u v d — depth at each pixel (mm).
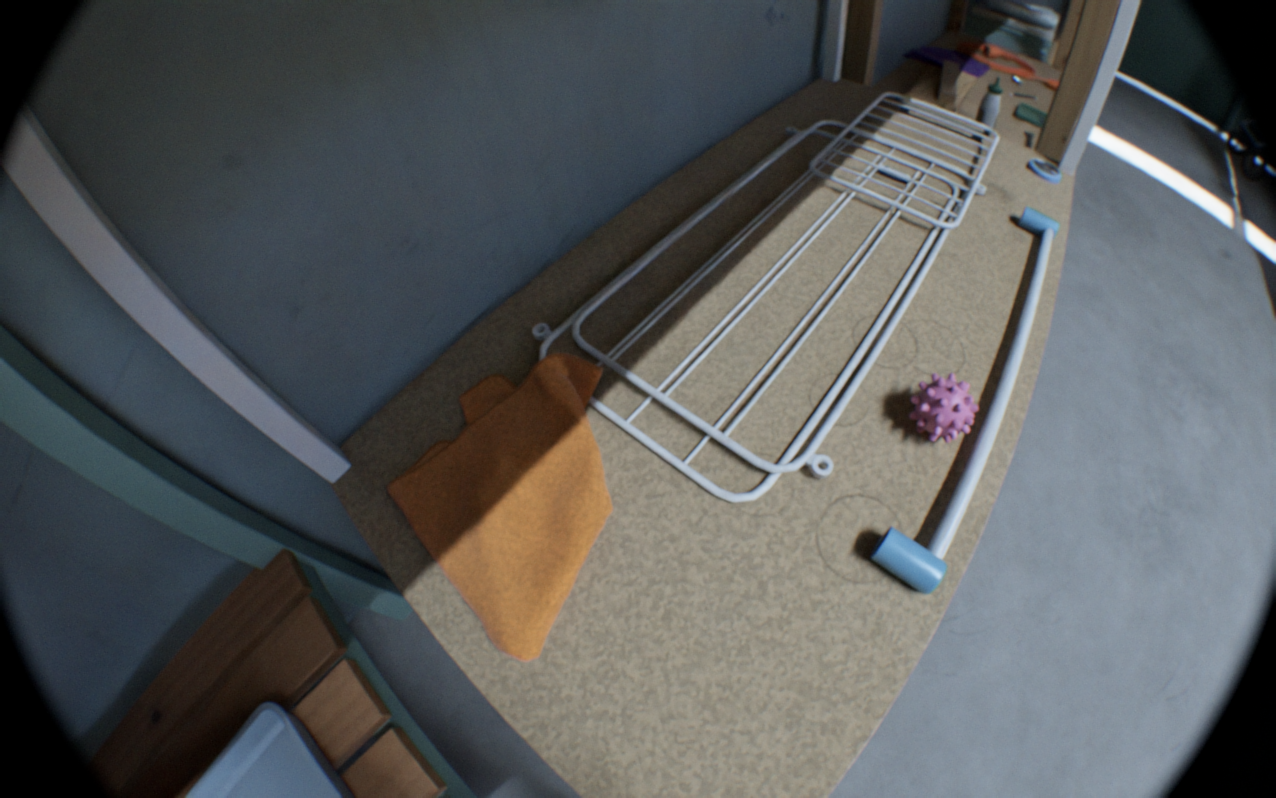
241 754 272
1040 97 1076
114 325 249
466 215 483
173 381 310
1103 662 449
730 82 698
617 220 632
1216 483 533
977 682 490
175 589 373
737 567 362
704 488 404
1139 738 362
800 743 278
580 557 366
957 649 522
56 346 210
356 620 642
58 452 195
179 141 234
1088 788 351
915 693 502
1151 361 711
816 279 529
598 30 468
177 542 361
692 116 676
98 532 281
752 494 387
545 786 494
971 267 516
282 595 378
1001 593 550
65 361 220
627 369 486
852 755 266
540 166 522
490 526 386
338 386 460
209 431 357
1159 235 928
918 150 680
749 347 484
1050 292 480
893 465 391
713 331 494
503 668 334
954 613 551
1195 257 864
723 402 451
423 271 477
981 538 603
